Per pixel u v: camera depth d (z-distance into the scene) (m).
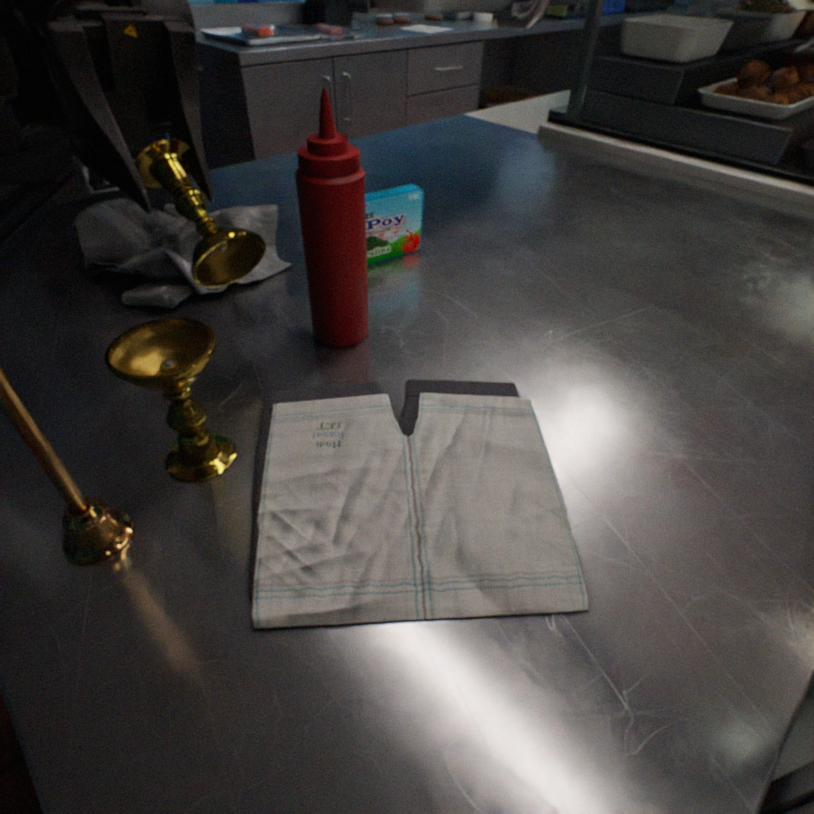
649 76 0.928
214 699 0.260
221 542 0.327
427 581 0.305
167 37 0.388
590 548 0.332
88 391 0.432
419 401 0.426
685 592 0.311
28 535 0.327
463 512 0.343
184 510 0.345
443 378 0.458
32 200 0.666
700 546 0.336
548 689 0.268
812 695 0.290
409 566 0.312
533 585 0.306
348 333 0.478
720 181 0.878
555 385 0.456
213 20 2.121
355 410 0.414
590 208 0.772
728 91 0.896
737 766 0.245
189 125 0.415
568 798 0.234
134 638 0.281
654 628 0.294
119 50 0.382
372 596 0.298
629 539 0.338
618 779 0.240
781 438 0.413
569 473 0.379
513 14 0.648
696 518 0.352
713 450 0.401
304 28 2.242
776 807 0.263
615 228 0.719
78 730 0.249
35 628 0.284
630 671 0.276
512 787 0.236
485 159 0.936
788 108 0.835
